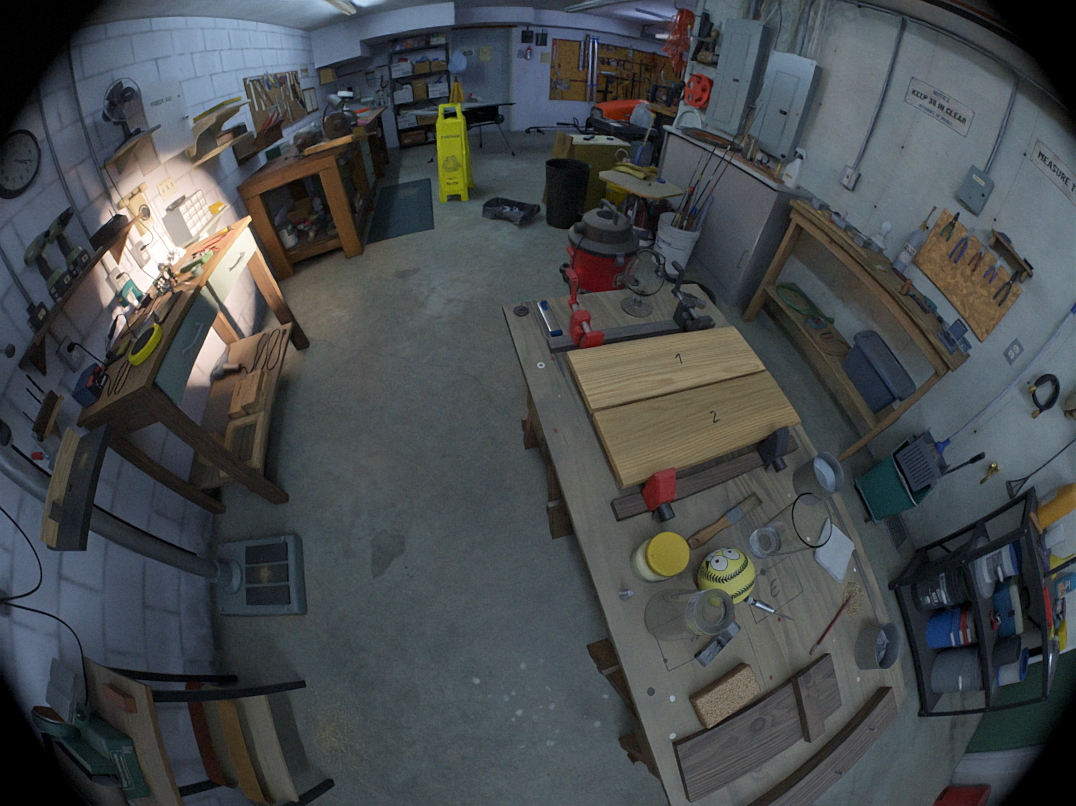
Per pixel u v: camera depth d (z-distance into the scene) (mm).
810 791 204
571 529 1218
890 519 1231
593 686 931
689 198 1911
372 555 1152
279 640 895
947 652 603
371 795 592
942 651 649
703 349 692
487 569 1161
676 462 540
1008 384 537
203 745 339
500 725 838
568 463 610
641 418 586
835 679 344
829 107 984
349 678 870
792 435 638
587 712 874
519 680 939
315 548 1136
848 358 1338
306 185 2636
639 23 3058
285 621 945
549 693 915
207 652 736
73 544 179
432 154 3950
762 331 1973
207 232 1199
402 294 2002
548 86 4220
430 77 3600
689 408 602
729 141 1819
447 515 1267
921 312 831
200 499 996
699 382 639
